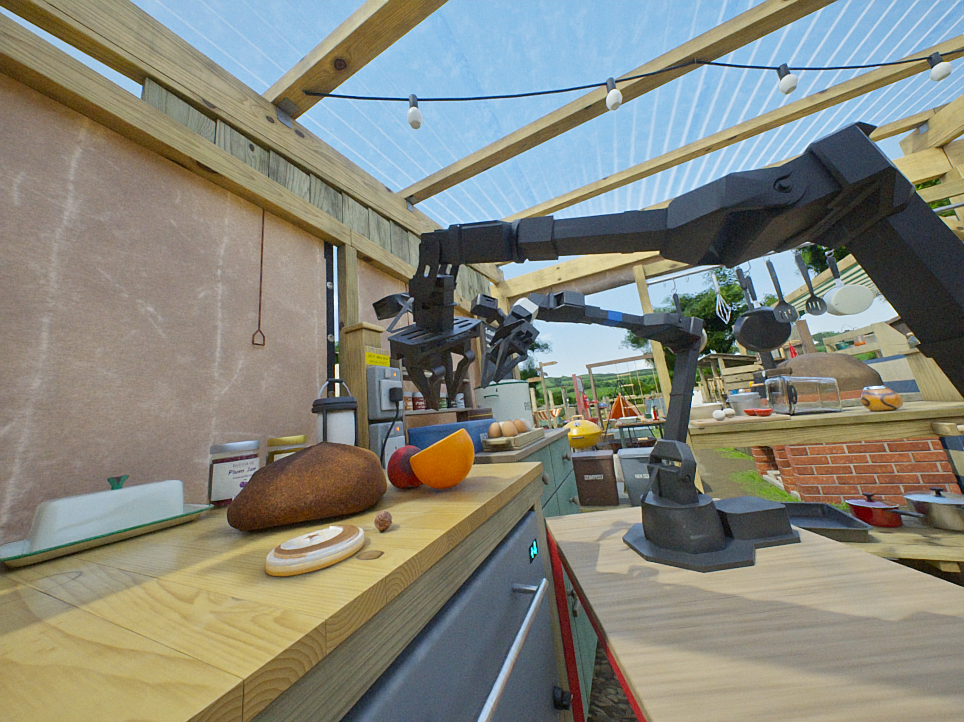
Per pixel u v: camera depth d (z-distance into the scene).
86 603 0.226
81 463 0.489
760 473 3.312
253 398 0.733
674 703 0.285
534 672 0.416
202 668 0.145
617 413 11.090
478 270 2.106
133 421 0.549
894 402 1.171
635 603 0.430
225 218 0.753
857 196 0.206
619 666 0.345
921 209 0.197
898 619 0.350
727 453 4.762
